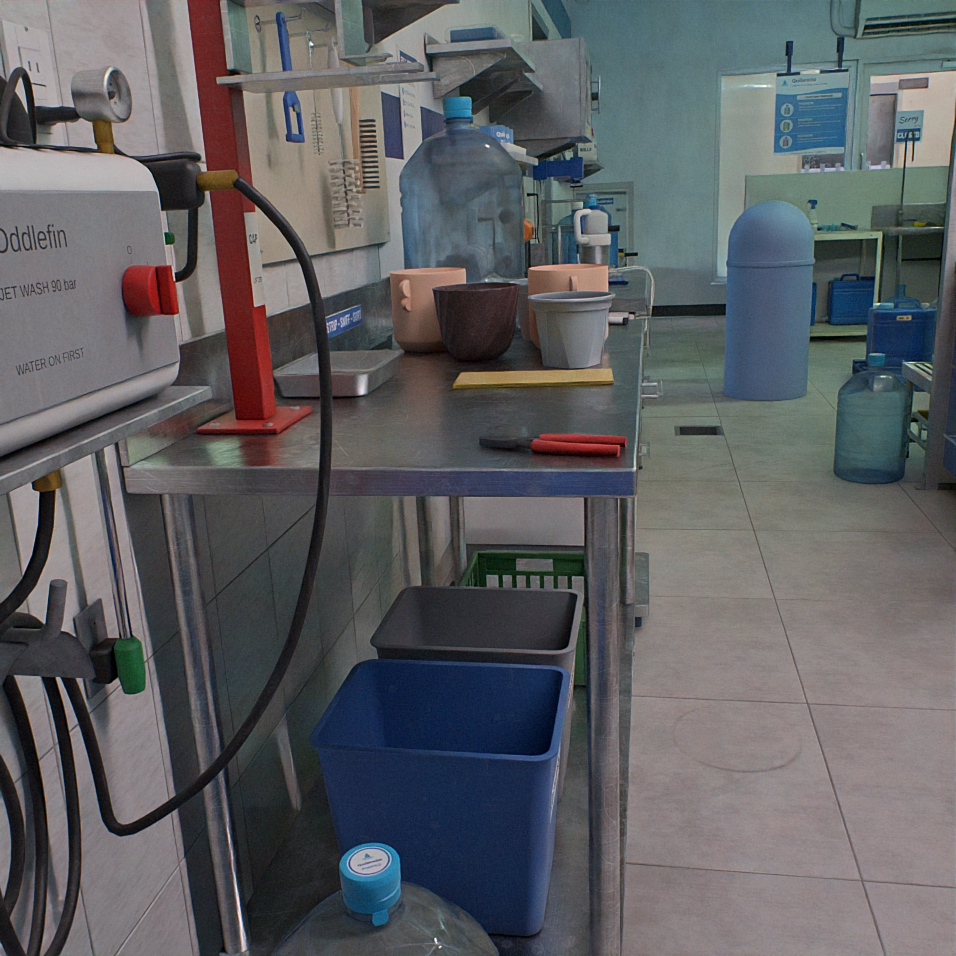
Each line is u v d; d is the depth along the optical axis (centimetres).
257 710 96.7
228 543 143.2
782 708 218.1
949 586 279.2
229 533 143.5
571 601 173.6
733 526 337.5
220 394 136.9
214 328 138.2
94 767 96.1
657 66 858.4
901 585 281.5
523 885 130.1
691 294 908.3
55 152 68.9
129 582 115.9
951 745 200.7
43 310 63.7
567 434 112.9
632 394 140.6
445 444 116.6
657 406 533.5
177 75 127.1
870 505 352.6
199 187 90.5
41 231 63.4
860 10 800.9
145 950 120.0
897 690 223.4
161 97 122.9
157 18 121.8
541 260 389.8
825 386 565.5
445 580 296.2
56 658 88.3
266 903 142.4
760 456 424.0
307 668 176.6
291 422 131.0
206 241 135.5
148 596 120.3
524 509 296.9
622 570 239.0
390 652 156.1
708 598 278.8
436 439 119.3
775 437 455.1
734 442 449.7
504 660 153.0
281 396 151.8
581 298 172.1
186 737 130.4
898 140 846.6
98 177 71.2
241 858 148.3
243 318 127.5
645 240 901.8
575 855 149.6
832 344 713.1
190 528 116.7
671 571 300.1
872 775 191.8
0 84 72.6
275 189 157.2
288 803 167.5
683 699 224.0
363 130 186.9
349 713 143.0
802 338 528.7
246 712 149.8
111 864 112.3
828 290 756.5
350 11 115.7
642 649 249.5
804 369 536.1
